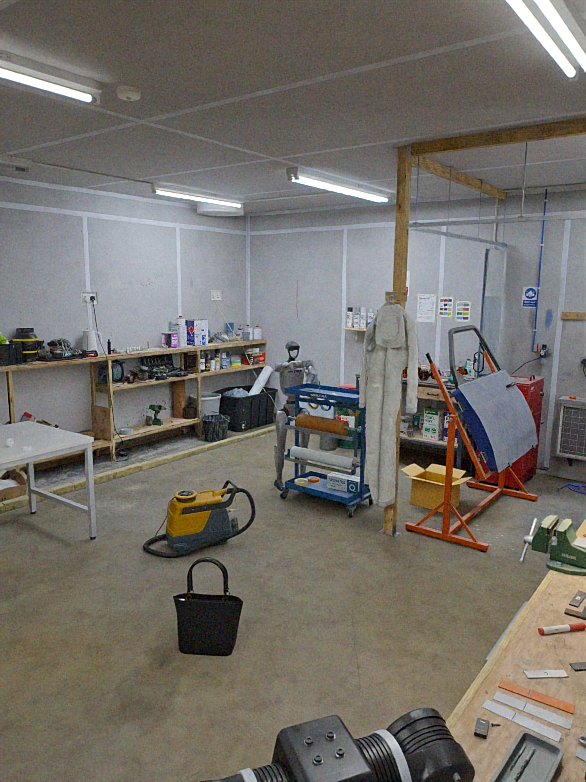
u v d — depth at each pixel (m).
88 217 5.787
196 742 2.353
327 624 3.182
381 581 3.651
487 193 5.306
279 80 2.648
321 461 4.797
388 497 4.149
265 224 7.452
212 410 6.799
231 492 4.112
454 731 1.222
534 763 1.138
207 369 6.915
